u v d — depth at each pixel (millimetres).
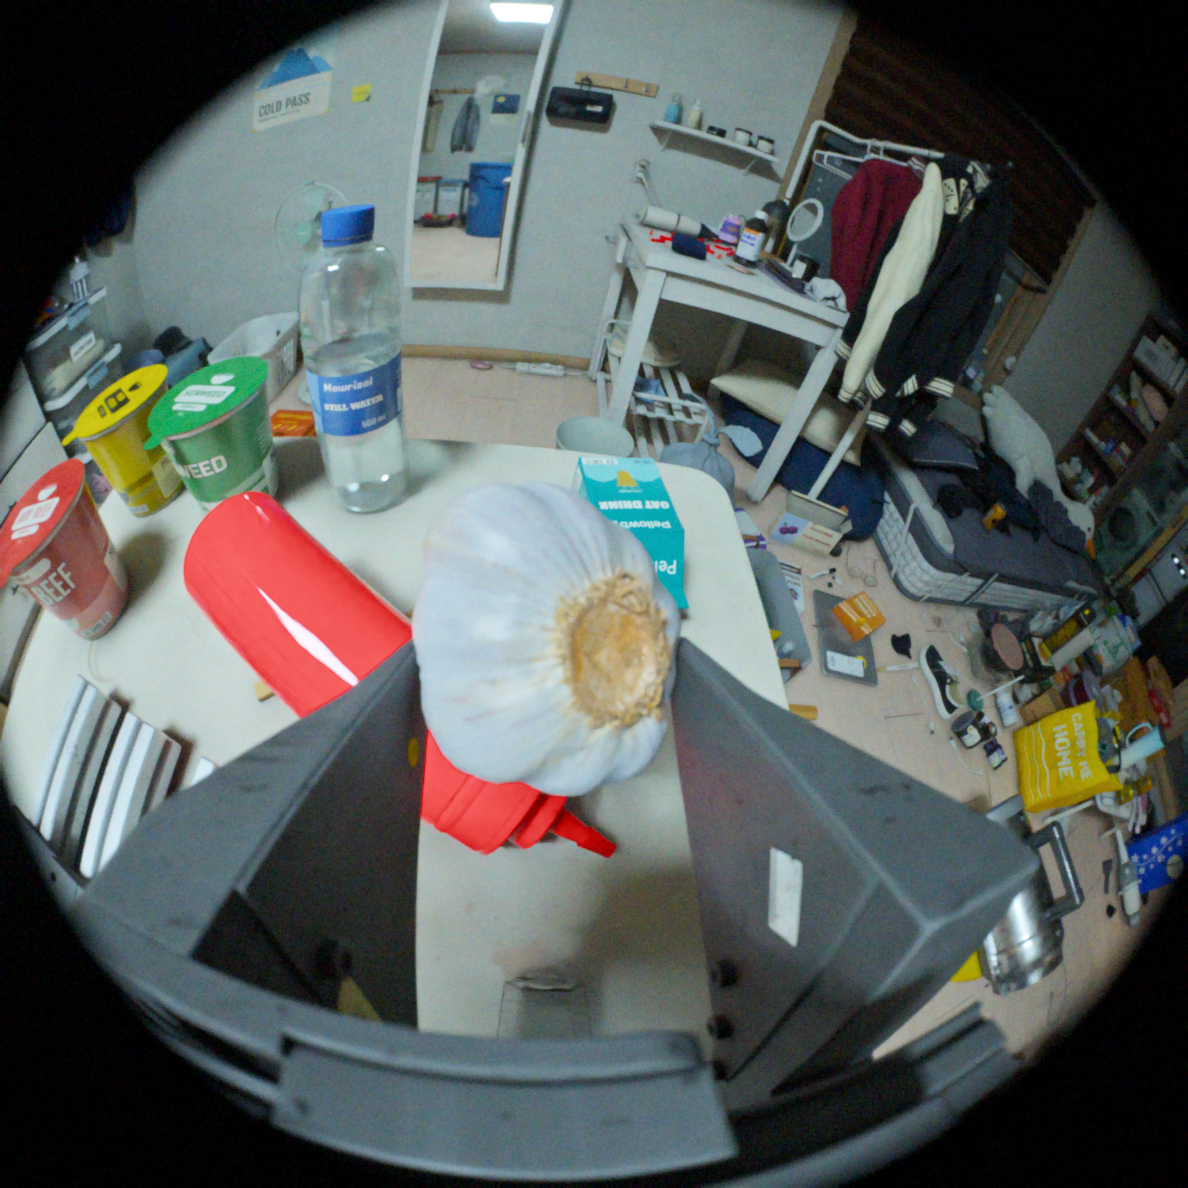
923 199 615
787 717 65
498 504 70
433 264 1368
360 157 1000
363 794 56
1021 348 1647
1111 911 752
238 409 210
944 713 1203
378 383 238
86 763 133
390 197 1179
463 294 1593
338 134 884
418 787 81
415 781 79
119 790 129
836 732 1120
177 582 237
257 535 164
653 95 943
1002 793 1083
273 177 933
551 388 1795
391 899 60
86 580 163
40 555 117
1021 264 1215
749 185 1252
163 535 254
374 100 809
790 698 1156
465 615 69
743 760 64
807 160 1117
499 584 68
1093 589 1700
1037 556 1553
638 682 77
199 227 958
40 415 534
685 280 980
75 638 179
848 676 1218
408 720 78
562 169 1201
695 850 80
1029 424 1786
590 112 963
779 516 1464
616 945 187
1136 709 1225
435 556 72
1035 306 1434
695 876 79
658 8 616
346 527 301
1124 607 2275
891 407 956
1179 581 1729
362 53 609
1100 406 1785
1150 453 1439
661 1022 163
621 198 1316
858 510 1469
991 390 1863
